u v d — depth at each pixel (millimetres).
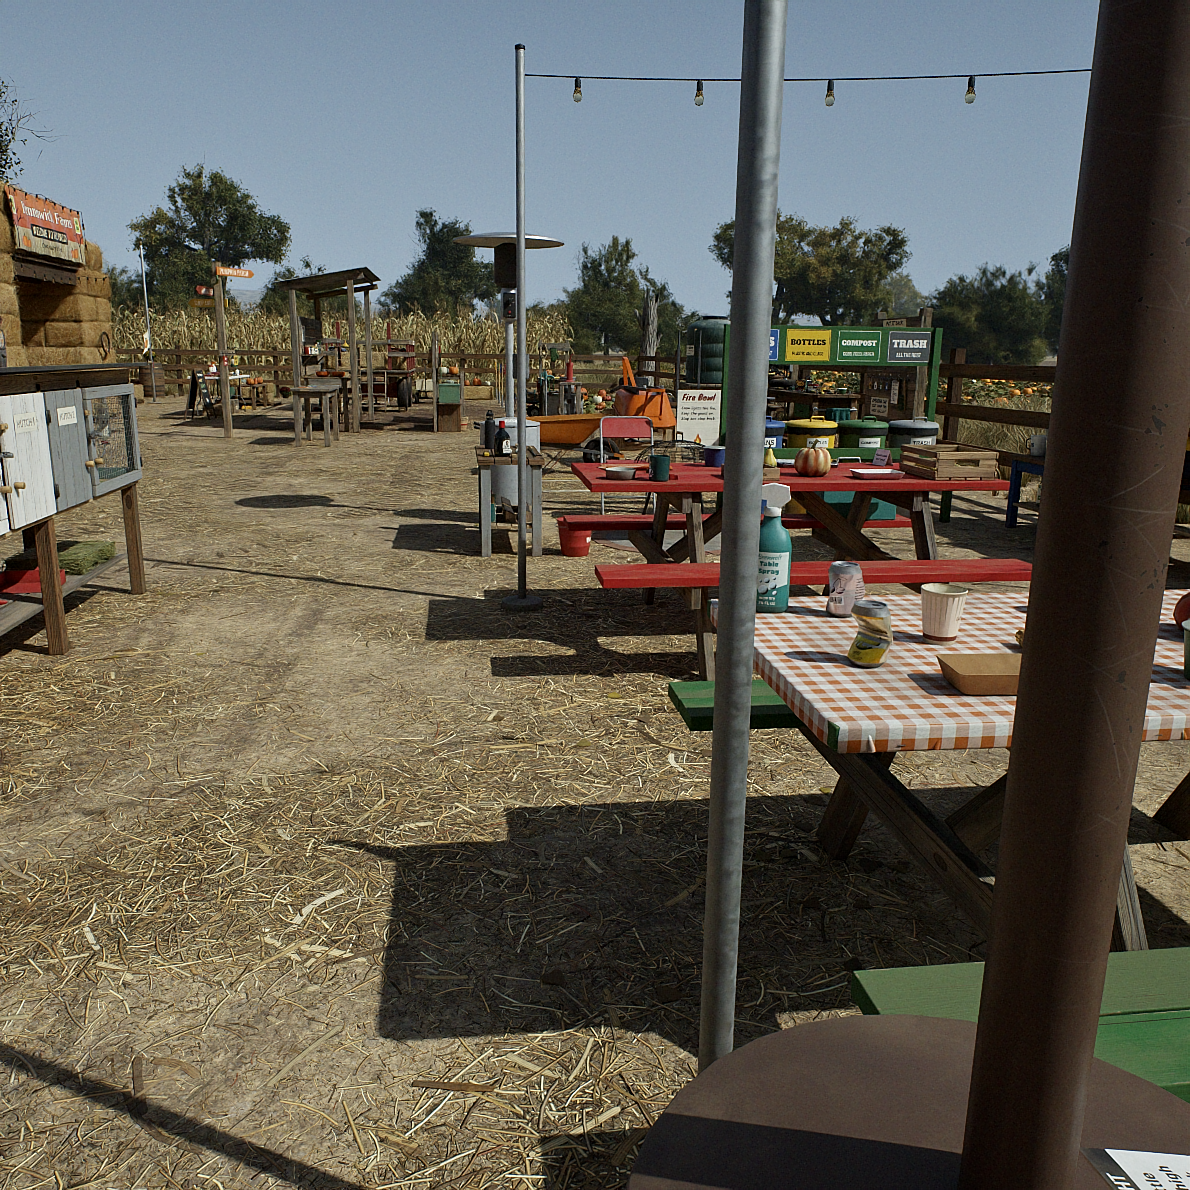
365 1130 1666
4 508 3610
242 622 4738
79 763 3113
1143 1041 1234
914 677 1625
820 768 3155
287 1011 1962
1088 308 449
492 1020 1944
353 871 2492
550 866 2530
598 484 4009
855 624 1941
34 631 4540
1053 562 478
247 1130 1662
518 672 4057
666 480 4086
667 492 4384
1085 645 472
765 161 959
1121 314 438
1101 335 445
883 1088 695
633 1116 1705
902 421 7861
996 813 1893
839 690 1556
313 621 4773
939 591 1849
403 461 11671
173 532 7011
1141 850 2656
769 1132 662
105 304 17257
